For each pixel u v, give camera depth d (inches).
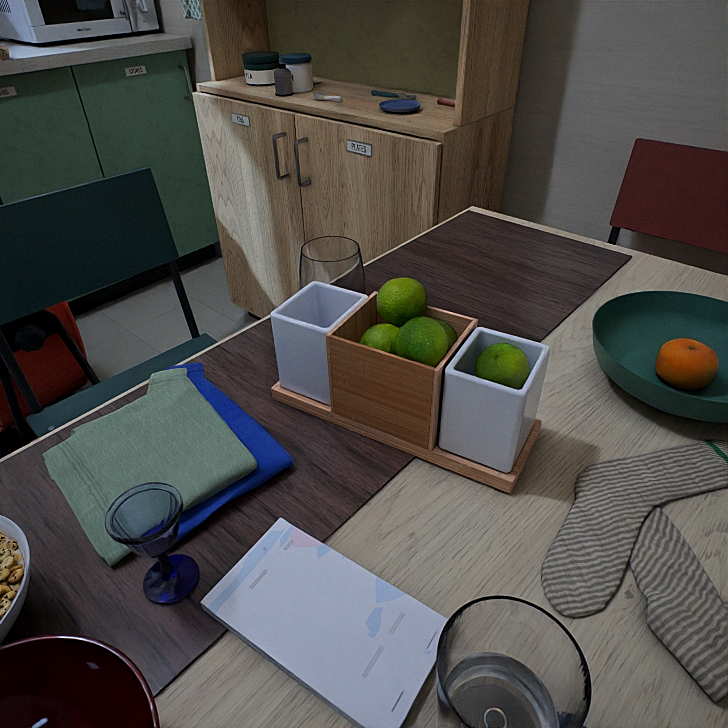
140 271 43.71
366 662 15.42
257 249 70.99
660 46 43.55
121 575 18.07
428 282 33.38
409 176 49.38
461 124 47.26
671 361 24.34
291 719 14.69
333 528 19.37
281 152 59.31
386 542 19.00
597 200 52.37
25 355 50.66
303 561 17.90
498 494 20.56
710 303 27.03
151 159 83.47
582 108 49.50
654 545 18.47
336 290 23.96
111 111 76.51
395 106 53.12
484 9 43.48
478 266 34.91
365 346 20.28
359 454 22.17
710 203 44.01
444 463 21.35
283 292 71.57
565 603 16.92
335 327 21.34
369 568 18.22
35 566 18.40
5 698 13.57
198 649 16.10
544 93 51.09
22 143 70.01
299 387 23.95
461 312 30.58
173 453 21.51
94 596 17.50
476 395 19.06
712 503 20.04
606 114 48.41
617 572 17.68
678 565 17.84
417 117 50.17
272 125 58.30
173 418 23.05
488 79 47.67
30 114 69.43
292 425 23.60
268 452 21.39
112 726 13.54
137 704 13.14
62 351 53.54
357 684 14.97
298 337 22.22
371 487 20.80
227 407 23.93
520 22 47.94
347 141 52.25
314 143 55.39
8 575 15.69
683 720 14.49
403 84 59.36
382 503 20.34
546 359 19.81
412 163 48.50
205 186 92.25
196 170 89.84
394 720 14.28
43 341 49.64
